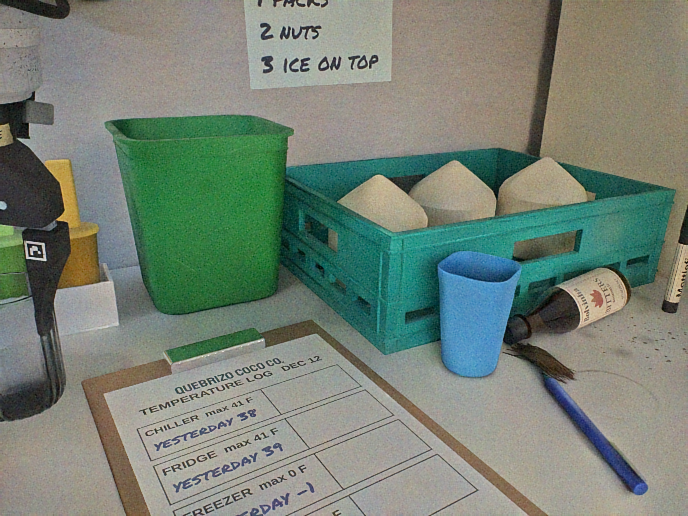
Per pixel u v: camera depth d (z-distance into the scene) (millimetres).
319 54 764
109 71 652
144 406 450
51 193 381
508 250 572
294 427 429
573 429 442
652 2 756
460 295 473
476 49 884
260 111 752
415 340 551
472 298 467
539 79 966
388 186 621
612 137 838
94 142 669
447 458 401
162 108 692
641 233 671
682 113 744
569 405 456
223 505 357
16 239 522
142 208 551
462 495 369
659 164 781
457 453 407
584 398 480
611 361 537
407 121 867
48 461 398
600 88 843
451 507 359
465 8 850
